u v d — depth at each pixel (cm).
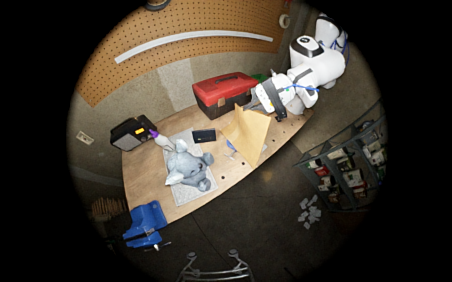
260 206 99.7
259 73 72.5
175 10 13.5
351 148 61.7
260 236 79.5
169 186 34.9
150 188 33.3
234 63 52.8
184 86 48.0
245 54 50.2
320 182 99.7
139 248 52.3
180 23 19.4
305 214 84.9
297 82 18.6
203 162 36.9
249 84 48.2
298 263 47.3
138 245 12.4
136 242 12.8
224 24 27.2
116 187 64.4
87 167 27.5
